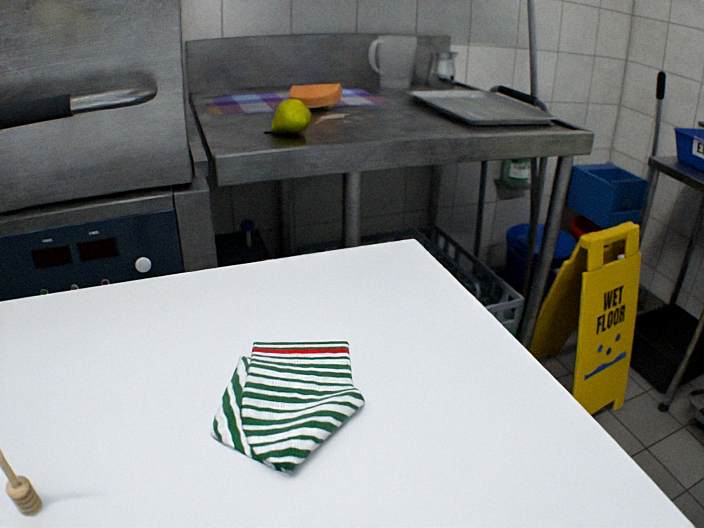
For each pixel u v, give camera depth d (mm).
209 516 318
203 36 1335
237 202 1616
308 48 1443
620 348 1447
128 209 771
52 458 342
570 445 381
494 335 510
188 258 849
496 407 421
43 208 735
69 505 308
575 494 337
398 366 466
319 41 1444
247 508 327
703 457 1320
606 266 1313
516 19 1642
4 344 456
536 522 318
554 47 1748
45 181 719
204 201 813
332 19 1441
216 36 1348
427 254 656
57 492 315
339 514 327
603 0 1718
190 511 320
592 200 1805
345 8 1437
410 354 482
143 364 451
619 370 1476
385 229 1867
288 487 345
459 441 388
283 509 328
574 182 1881
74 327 492
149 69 705
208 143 928
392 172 1766
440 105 1178
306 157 883
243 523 315
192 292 561
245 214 1646
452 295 574
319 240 1791
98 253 778
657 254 1941
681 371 1432
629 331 1452
